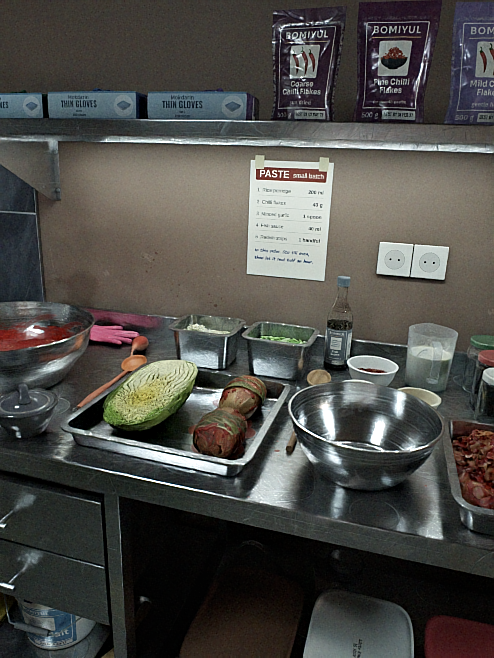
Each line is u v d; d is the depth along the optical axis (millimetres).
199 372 1179
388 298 1351
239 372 1280
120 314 1550
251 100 1052
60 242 1581
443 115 1194
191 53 1313
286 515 774
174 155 1402
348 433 972
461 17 931
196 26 1290
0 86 1488
